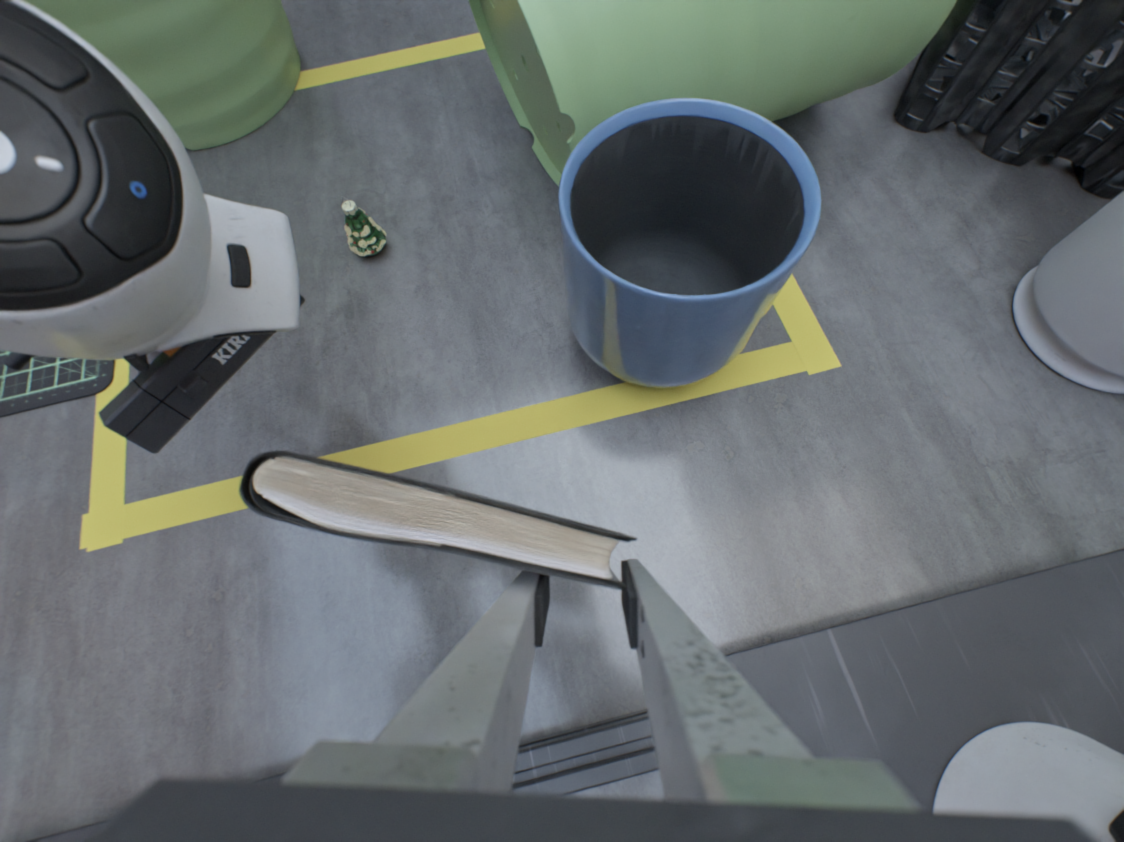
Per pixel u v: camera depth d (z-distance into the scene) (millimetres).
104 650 406
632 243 471
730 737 68
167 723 385
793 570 396
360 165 570
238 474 451
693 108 356
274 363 488
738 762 57
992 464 415
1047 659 334
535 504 426
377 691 384
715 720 72
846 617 382
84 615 416
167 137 141
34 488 458
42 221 121
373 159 572
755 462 427
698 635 103
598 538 140
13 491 458
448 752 59
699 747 66
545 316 488
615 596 397
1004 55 449
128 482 455
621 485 427
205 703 388
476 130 578
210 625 408
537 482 432
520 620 112
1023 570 386
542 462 438
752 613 387
